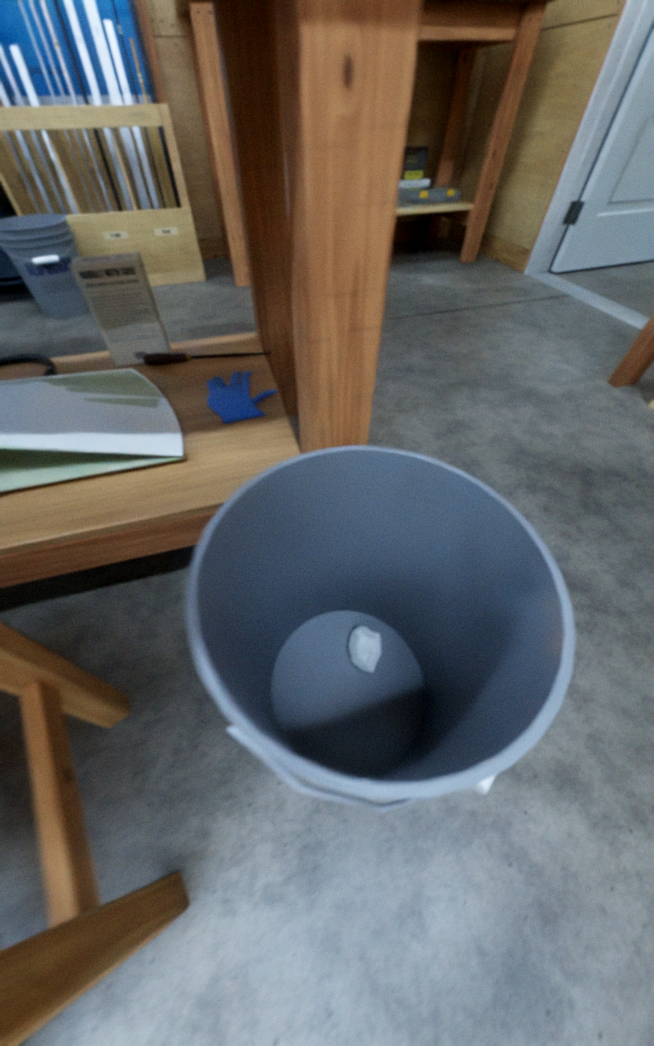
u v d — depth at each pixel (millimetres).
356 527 479
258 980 382
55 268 1459
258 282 784
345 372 432
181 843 453
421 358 1296
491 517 347
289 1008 370
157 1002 373
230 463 599
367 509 451
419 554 467
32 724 349
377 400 1118
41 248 1398
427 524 426
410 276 1900
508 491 852
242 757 512
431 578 474
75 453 611
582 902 416
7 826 466
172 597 680
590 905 414
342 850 447
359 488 426
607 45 1330
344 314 380
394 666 588
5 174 1481
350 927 405
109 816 471
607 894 420
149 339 803
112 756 515
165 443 604
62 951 227
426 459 371
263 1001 373
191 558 738
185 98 1679
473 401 1107
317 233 320
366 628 606
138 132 1577
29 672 365
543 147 1656
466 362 1272
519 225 1865
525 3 1394
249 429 660
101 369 818
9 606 672
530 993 374
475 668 392
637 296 1669
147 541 559
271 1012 368
